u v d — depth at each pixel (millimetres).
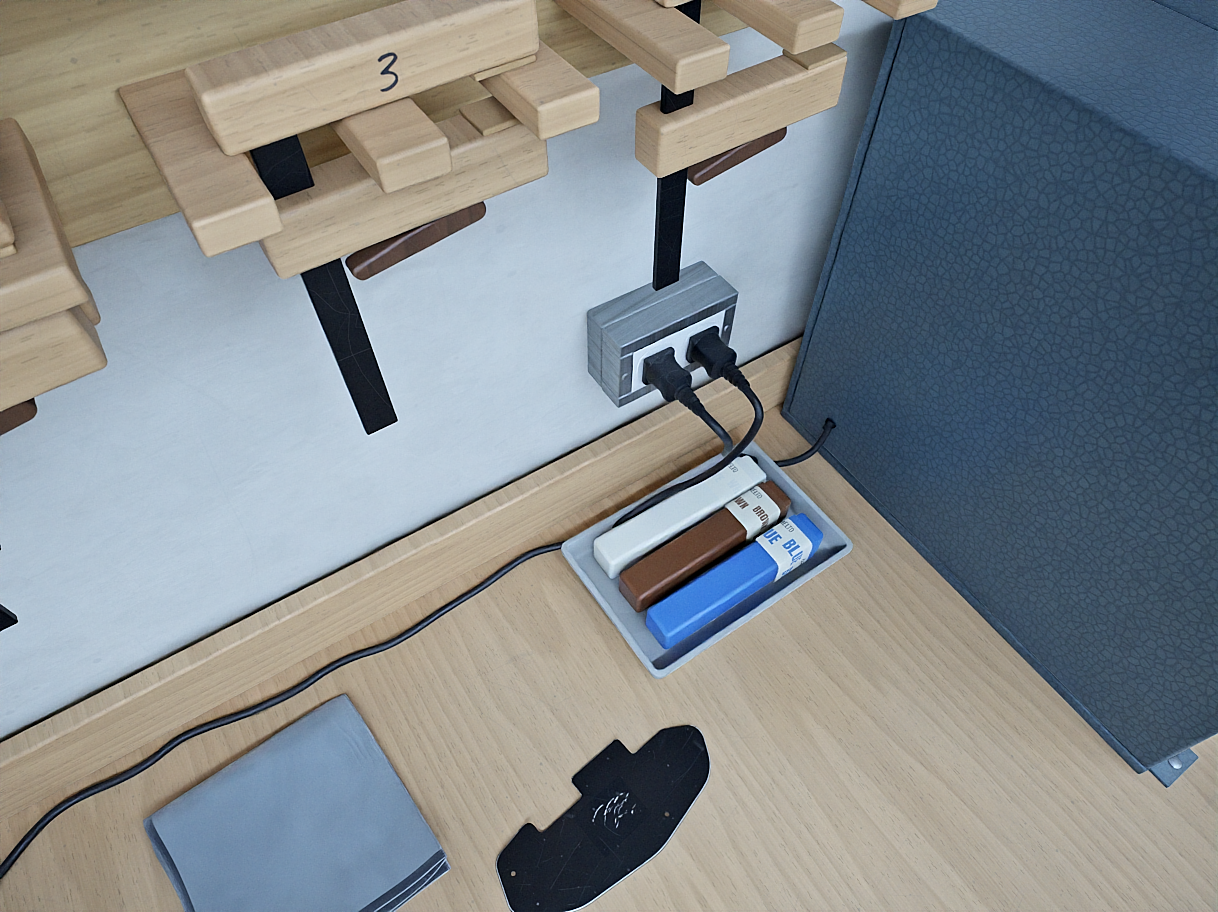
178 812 556
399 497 620
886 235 583
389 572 629
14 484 423
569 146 477
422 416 570
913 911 547
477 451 636
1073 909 549
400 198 326
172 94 303
